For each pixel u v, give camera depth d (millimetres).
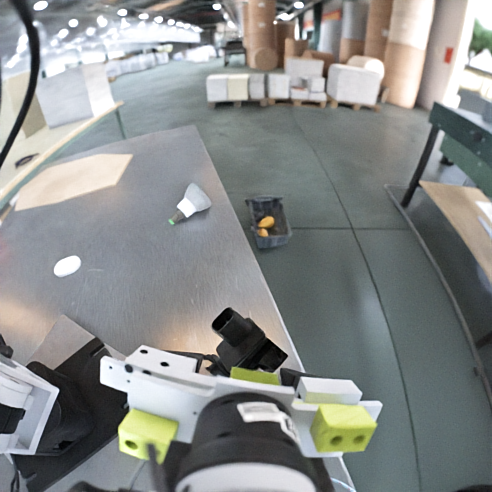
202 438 82
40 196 596
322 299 1210
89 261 407
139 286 366
